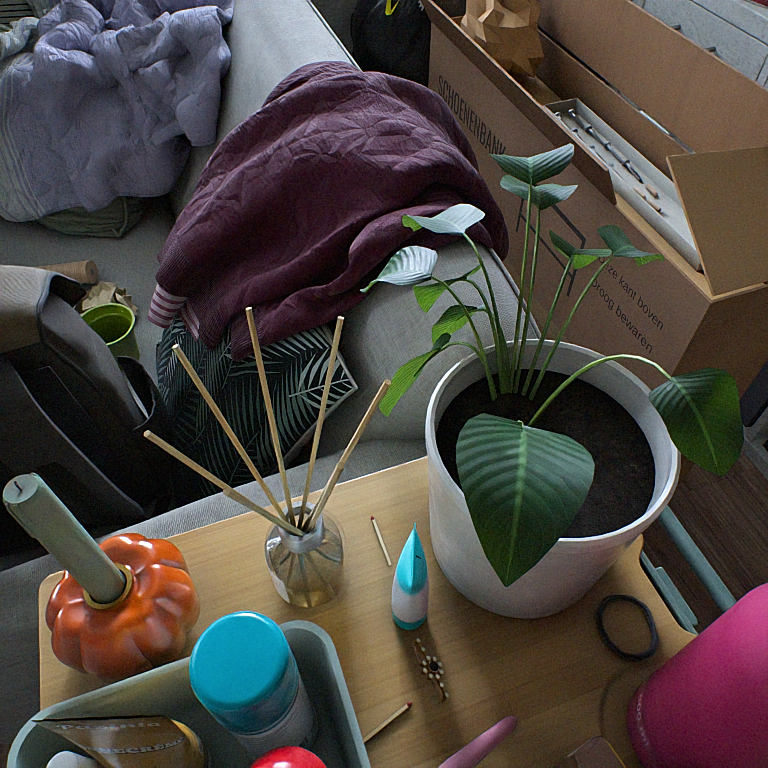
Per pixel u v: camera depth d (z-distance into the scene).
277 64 1.014
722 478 1.410
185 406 0.860
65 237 1.286
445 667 0.428
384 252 0.676
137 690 0.370
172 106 1.174
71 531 0.332
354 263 0.671
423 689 0.420
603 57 1.189
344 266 0.737
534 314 1.303
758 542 1.314
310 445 0.782
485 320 0.645
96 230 1.282
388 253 0.680
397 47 1.541
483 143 1.314
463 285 0.661
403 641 0.439
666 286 0.899
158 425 0.809
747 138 0.937
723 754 0.307
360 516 0.500
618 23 1.124
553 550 0.338
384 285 0.696
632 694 0.417
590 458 0.307
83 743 0.296
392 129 0.751
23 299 0.627
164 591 0.397
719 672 0.289
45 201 1.230
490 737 0.380
